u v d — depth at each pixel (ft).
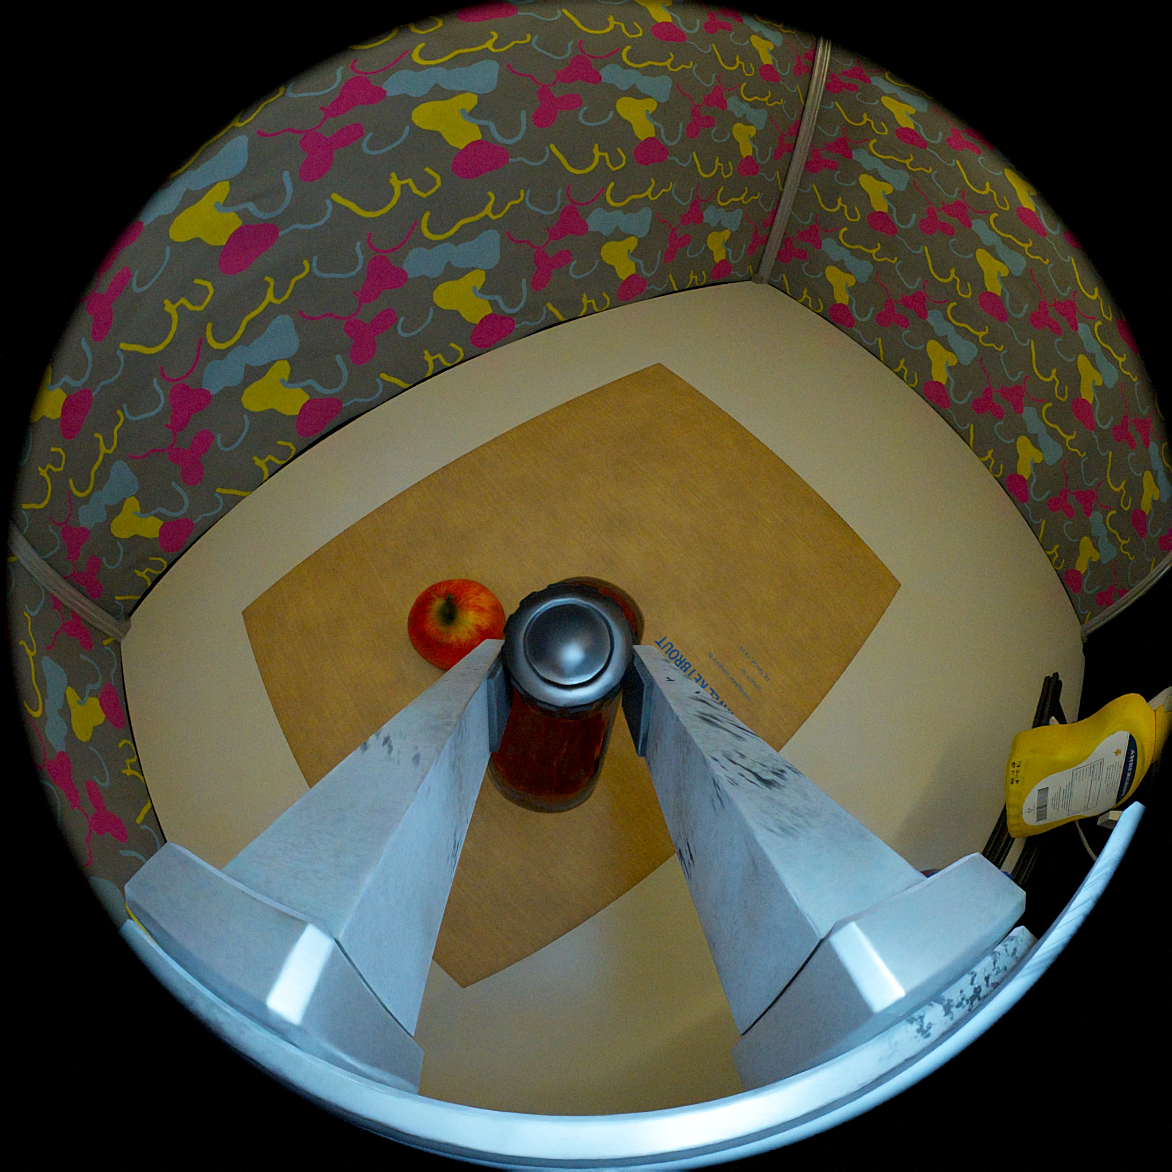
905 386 1.815
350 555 1.094
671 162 1.095
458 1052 0.501
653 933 0.745
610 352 1.577
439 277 1.121
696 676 1.020
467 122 0.597
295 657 0.950
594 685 0.302
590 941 0.730
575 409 1.386
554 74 0.508
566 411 1.379
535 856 0.810
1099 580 1.023
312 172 0.464
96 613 0.675
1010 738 0.959
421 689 0.956
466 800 0.213
